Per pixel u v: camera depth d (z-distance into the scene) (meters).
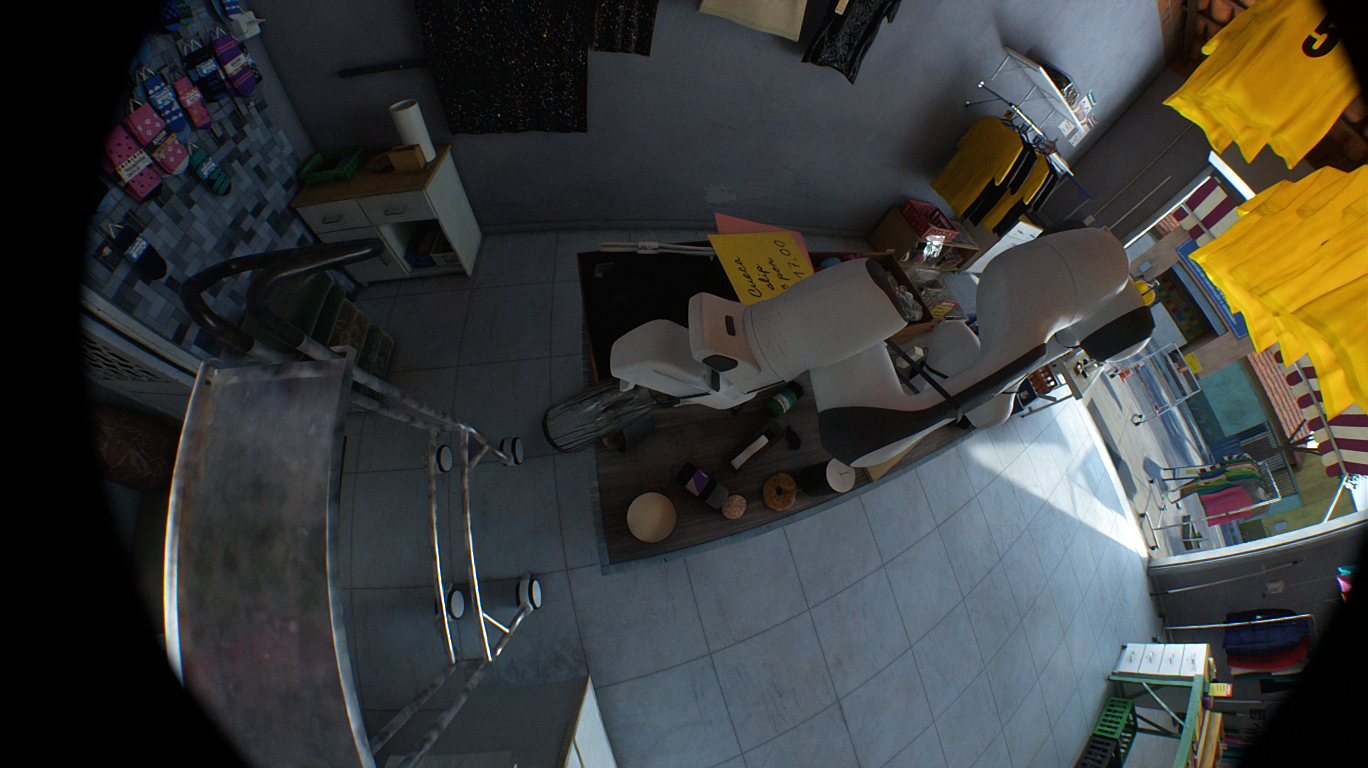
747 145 1.612
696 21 1.003
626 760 0.566
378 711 0.359
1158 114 1.485
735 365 0.273
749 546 1.135
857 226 2.518
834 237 2.526
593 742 0.466
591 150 1.367
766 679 0.848
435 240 1.219
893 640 1.021
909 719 0.808
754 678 0.843
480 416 1.067
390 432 0.882
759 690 0.818
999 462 1.770
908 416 0.259
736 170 1.743
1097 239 0.226
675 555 0.546
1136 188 1.864
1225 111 0.412
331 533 0.192
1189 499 2.752
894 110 1.593
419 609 0.623
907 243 2.291
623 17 0.885
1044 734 0.738
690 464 0.626
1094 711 0.797
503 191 1.362
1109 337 0.260
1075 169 2.398
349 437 0.793
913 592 1.168
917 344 1.118
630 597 0.910
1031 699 0.876
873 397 0.274
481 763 0.237
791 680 0.861
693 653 0.853
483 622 0.557
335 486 0.220
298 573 0.152
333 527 0.198
